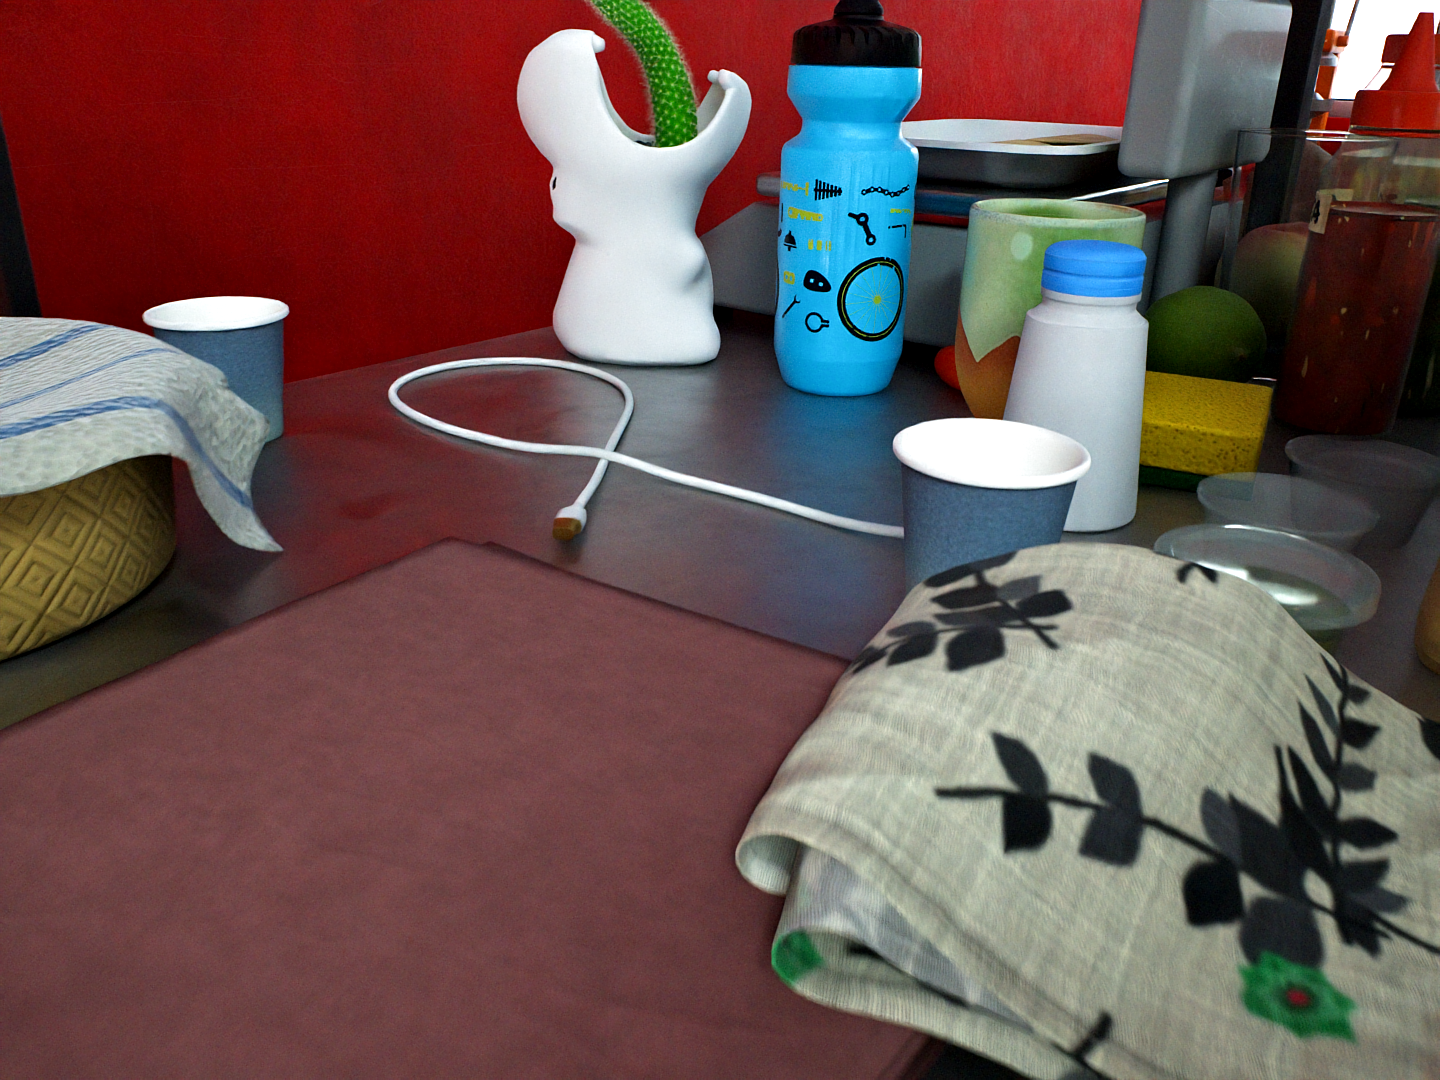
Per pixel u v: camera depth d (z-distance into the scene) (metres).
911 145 0.602
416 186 1.580
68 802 0.260
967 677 0.271
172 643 0.360
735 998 0.210
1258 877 0.254
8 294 0.495
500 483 0.499
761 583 0.411
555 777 0.273
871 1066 0.198
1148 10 0.612
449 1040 0.200
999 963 0.218
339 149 1.483
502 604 0.358
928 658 0.281
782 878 0.240
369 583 0.369
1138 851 0.248
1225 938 0.241
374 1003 0.208
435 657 0.325
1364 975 0.237
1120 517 0.464
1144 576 0.303
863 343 0.619
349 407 0.598
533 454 0.536
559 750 0.283
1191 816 0.257
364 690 0.307
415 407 0.601
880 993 0.211
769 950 0.222
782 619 0.385
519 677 0.316
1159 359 0.635
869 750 0.247
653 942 0.223
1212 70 0.630
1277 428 0.602
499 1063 0.196
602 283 0.673
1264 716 0.274
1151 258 0.721
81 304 1.309
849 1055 0.199
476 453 0.535
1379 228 0.541
